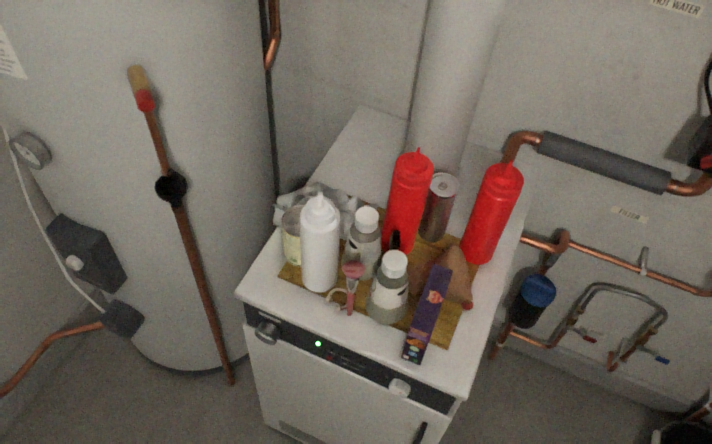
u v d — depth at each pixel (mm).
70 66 873
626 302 1580
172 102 987
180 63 942
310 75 1461
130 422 1753
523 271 1671
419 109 1095
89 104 934
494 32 945
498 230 1061
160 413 1775
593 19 1056
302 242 984
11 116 1004
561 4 1061
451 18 916
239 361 1859
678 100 1100
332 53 1378
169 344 1658
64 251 1264
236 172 1236
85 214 1186
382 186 1267
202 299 1399
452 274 1065
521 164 1334
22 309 1612
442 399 1040
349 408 1283
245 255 1473
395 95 1390
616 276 1522
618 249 1448
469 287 1089
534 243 1311
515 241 1196
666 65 1061
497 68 1216
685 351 1625
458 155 1177
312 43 1382
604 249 1469
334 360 1122
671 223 1319
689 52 1027
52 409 1763
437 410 1087
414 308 1082
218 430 1754
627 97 1140
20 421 1736
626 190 1305
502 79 1231
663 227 1337
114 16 827
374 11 1243
